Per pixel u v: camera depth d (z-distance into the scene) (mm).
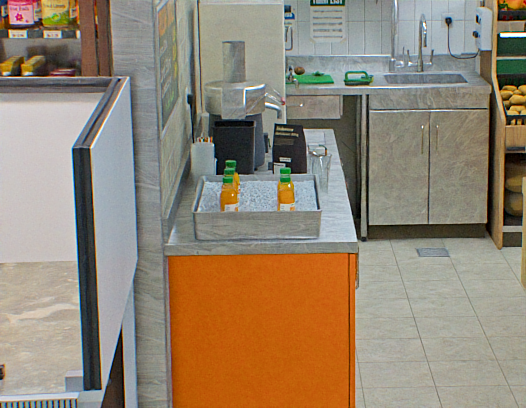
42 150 4014
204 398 4385
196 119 6009
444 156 7610
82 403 3079
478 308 6517
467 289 6820
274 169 4943
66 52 4489
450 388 5492
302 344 4359
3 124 3986
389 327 6239
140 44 4027
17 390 3069
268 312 4326
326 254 4290
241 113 5108
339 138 8208
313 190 4671
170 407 4385
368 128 7586
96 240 2980
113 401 4339
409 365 5750
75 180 2944
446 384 5535
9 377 3149
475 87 7516
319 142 5828
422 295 6721
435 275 7063
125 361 4148
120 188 3578
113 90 3786
